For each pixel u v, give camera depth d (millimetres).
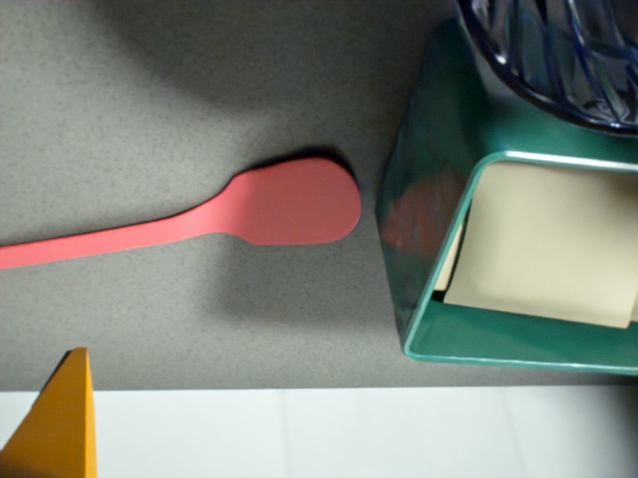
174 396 447
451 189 295
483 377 463
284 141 356
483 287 338
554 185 306
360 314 424
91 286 398
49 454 178
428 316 349
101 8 313
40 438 185
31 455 178
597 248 318
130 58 326
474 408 459
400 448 439
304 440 437
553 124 290
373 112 350
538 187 307
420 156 327
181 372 440
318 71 336
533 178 306
